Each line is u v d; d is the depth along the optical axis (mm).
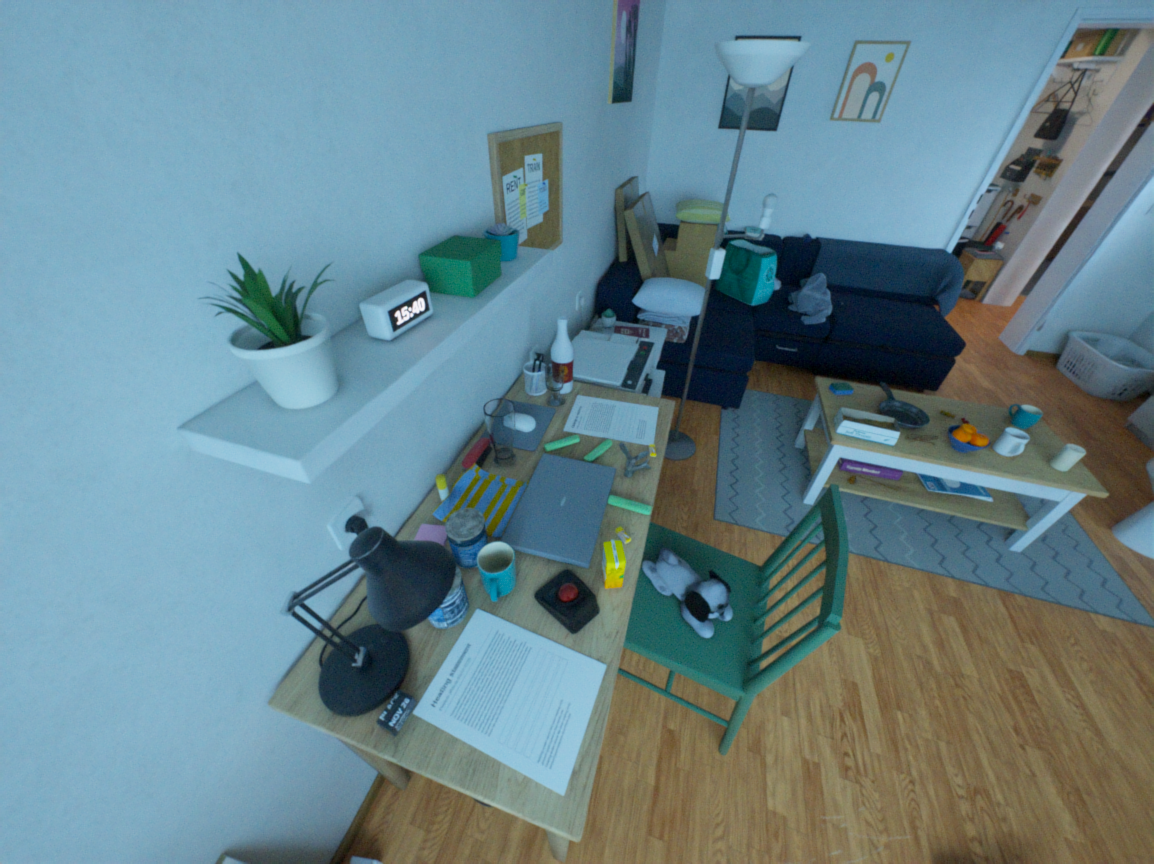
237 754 746
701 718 1401
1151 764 1335
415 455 1088
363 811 1171
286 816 898
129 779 582
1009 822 1219
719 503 2126
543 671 814
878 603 1734
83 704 514
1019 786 1283
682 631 1175
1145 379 2824
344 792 1088
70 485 463
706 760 1314
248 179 573
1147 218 2795
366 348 723
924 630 1651
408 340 749
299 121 624
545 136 1420
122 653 543
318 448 530
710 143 3247
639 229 2471
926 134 2867
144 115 460
